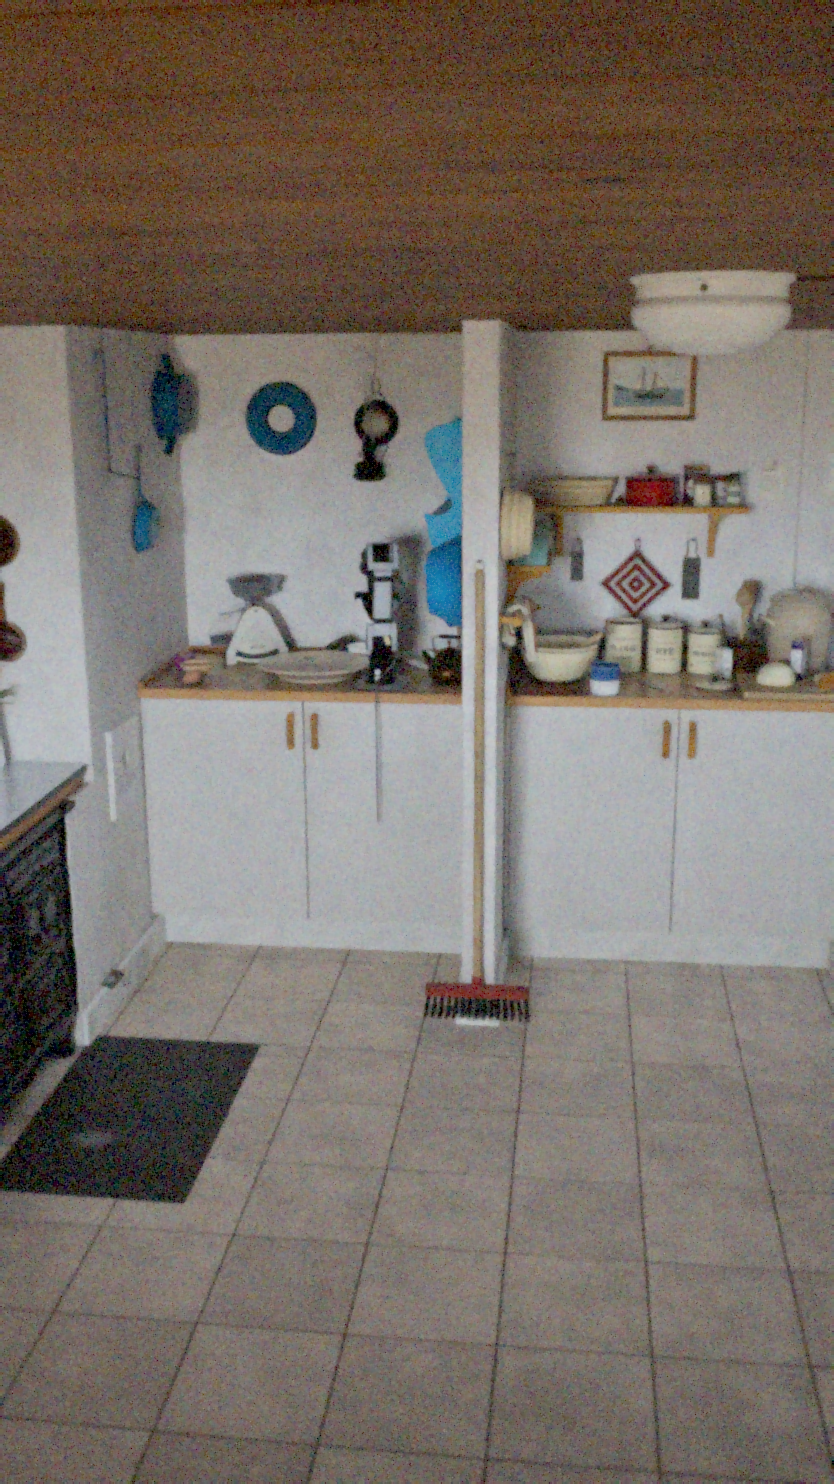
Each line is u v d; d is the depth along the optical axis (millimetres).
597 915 4391
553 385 4579
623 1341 2735
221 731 4384
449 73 647
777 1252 3010
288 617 4881
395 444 4687
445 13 539
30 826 3589
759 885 4304
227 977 4418
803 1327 2770
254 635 4697
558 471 4647
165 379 4454
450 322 3723
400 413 4659
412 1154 3405
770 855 4276
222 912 4540
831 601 4647
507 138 828
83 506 3862
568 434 4613
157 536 4374
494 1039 3993
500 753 4098
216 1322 2799
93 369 3911
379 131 804
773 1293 2874
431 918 4459
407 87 681
